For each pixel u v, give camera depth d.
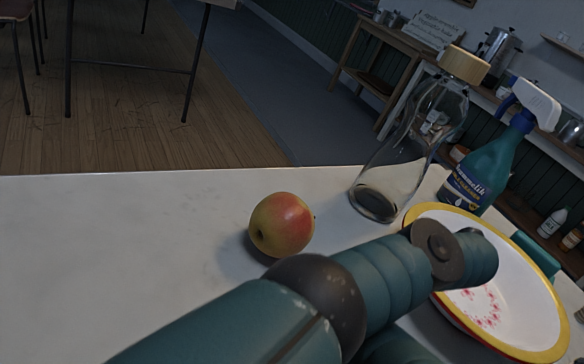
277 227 0.272
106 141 1.476
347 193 0.448
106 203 0.286
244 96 2.440
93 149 1.401
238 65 2.954
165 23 3.216
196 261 0.274
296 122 2.415
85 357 0.185
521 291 0.368
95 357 0.187
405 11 3.056
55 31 2.208
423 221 0.065
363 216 0.418
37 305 0.196
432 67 2.310
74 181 0.291
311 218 0.290
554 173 2.116
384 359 0.052
